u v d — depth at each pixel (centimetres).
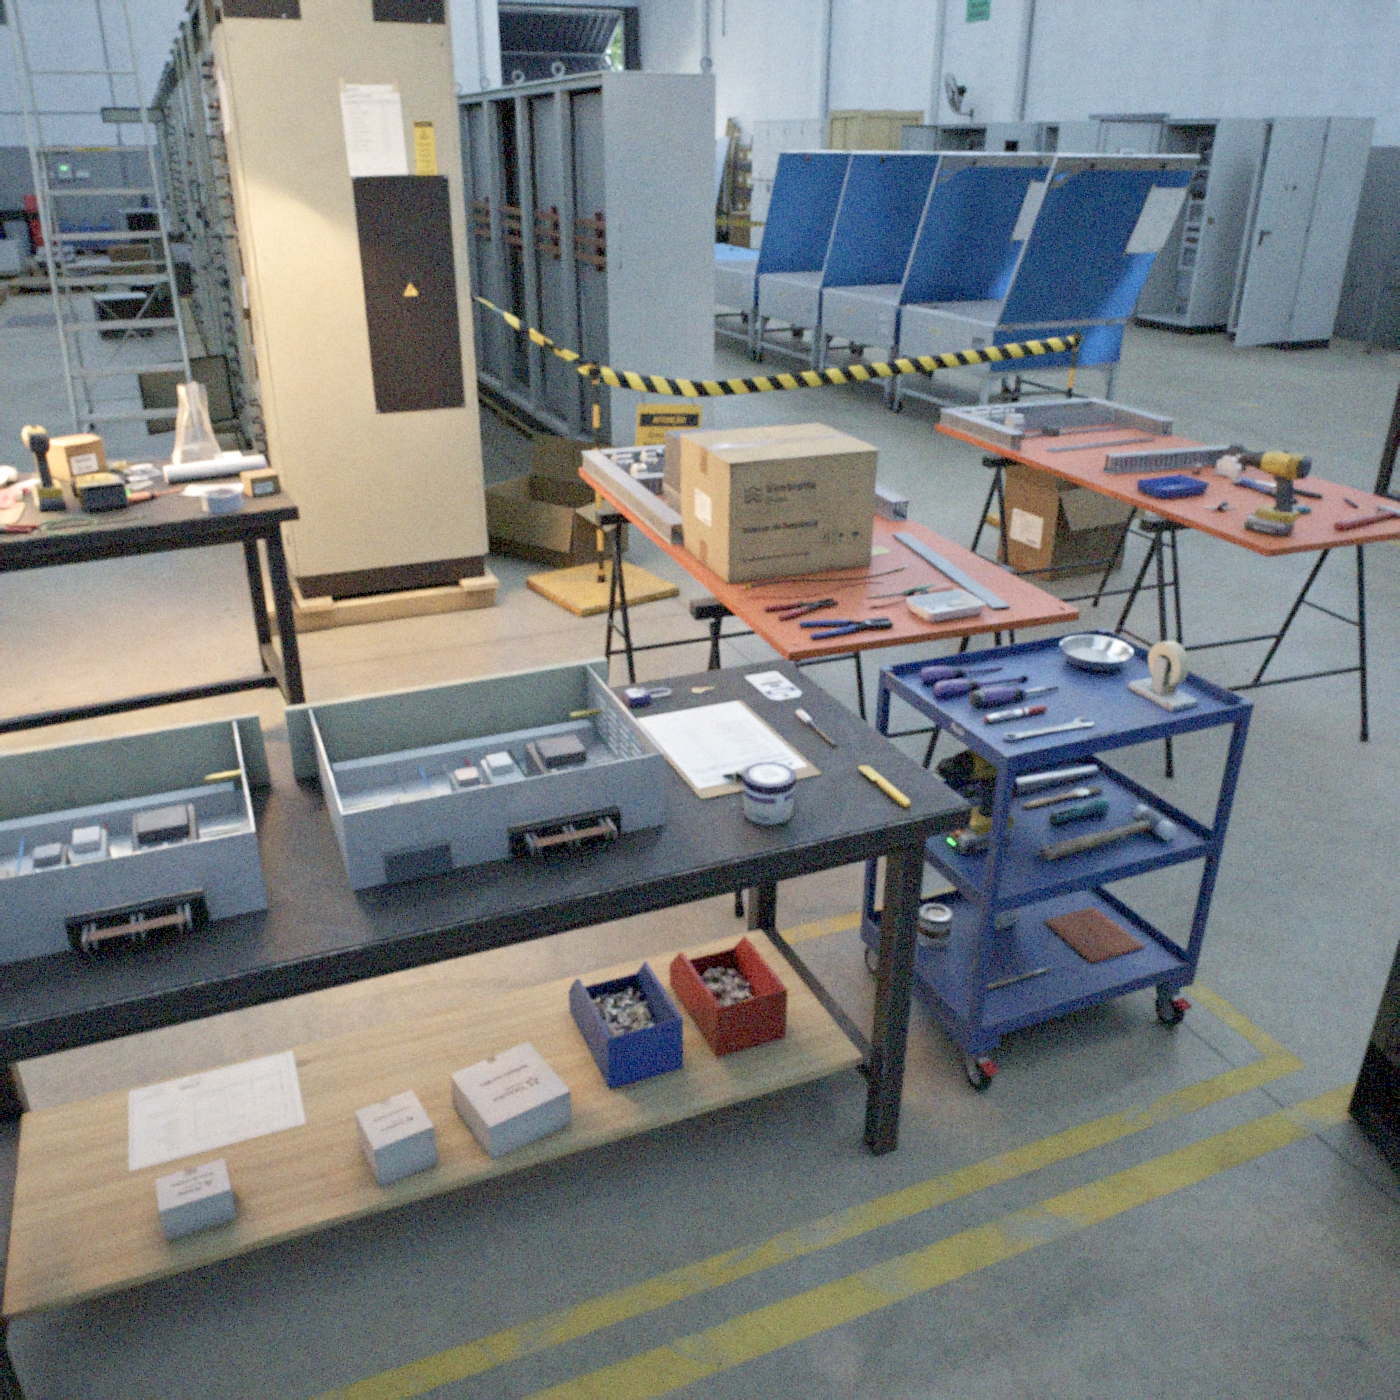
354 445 475.8
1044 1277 211.4
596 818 189.4
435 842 181.2
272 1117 219.0
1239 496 382.9
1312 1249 216.6
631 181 600.4
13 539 321.6
